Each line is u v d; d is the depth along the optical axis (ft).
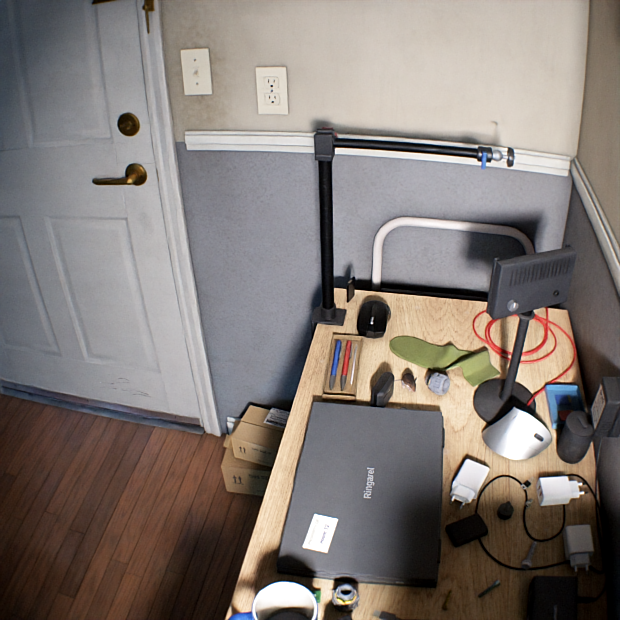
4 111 4.801
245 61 4.186
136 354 6.249
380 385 3.379
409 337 3.938
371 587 2.523
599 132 3.383
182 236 5.159
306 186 4.705
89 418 6.873
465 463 2.986
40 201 5.327
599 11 3.106
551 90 3.802
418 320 4.096
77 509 5.776
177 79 4.366
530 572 2.489
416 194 4.545
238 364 5.984
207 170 4.794
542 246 4.547
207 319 5.724
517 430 3.054
